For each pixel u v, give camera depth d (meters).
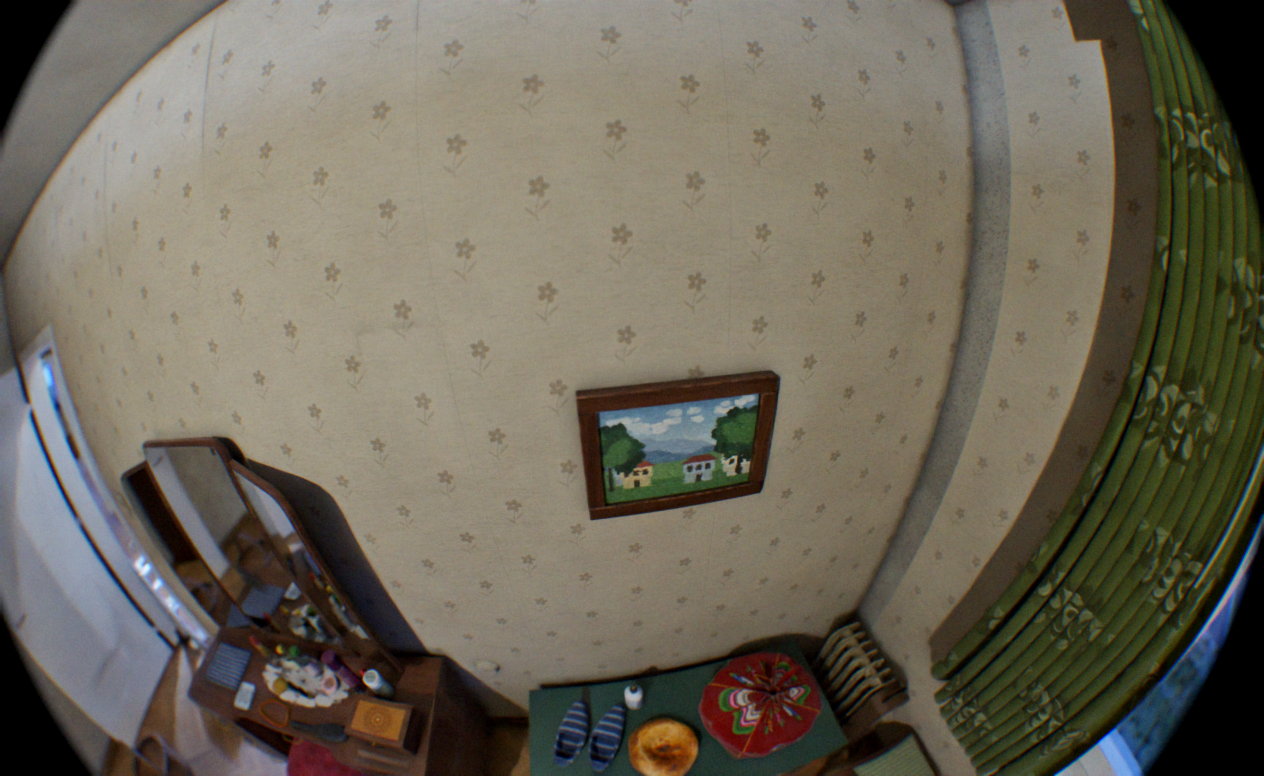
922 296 0.751
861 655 0.964
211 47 0.306
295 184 0.491
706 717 0.854
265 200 0.486
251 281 0.533
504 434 0.727
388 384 0.656
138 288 0.449
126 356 0.488
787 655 1.010
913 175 0.638
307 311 0.579
